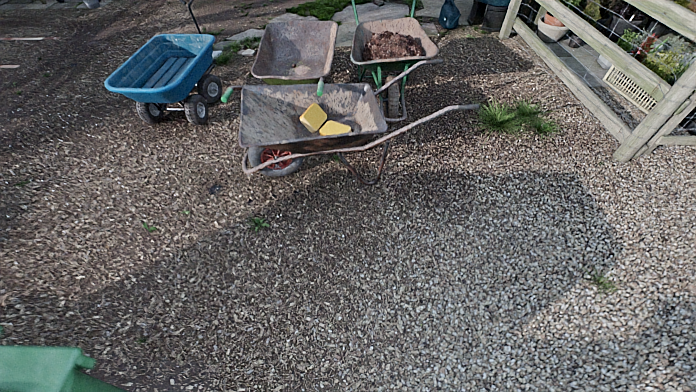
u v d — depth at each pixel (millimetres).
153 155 2542
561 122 2645
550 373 1464
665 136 2141
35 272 1902
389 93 2438
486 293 1724
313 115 2123
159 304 1737
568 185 2209
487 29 3800
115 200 2256
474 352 1526
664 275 1761
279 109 2184
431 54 2395
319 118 2152
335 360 1526
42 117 2935
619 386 1416
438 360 1513
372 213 2107
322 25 2886
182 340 1615
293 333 1624
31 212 2198
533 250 1873
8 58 3775
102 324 1674
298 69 2736
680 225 1950
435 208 2100
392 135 1937
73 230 2077
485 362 1503
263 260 1893
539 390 1420
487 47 3557
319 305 1704
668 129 2112
